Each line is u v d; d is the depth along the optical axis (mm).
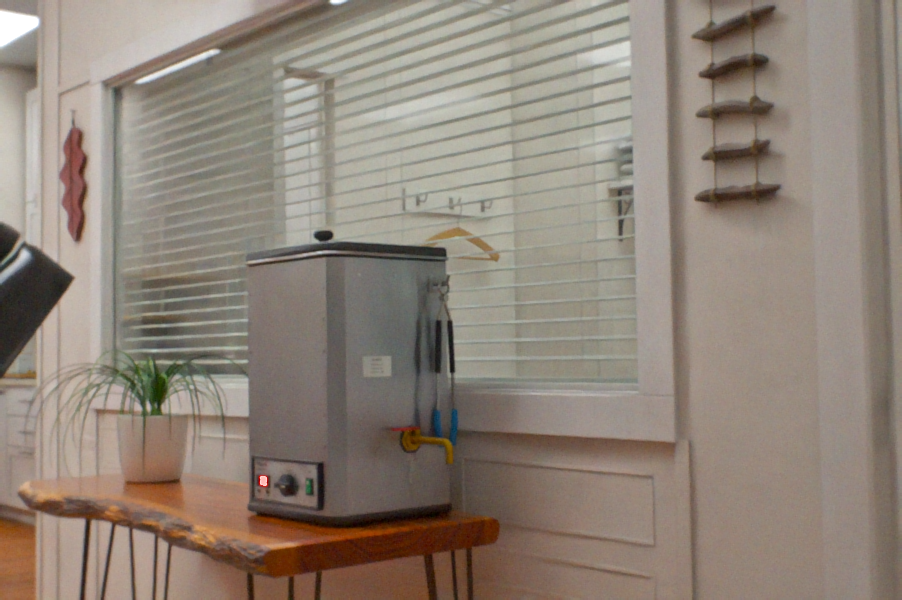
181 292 3614
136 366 2665
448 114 4706
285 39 2759
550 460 1985
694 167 1771
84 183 3423
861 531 1535
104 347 3318
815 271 1596
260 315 2074
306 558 1751
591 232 4579
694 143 1772
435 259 2048
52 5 3664
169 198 3682
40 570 3624
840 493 1560
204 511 2132
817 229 1594
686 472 1761
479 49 4835
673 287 1785
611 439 1884
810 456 1611
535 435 2014
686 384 1773
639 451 1839
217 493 2413
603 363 4546
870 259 1586
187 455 2943
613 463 1879
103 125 3348
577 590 1932
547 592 1981
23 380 7248
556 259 4719
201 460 2889
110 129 3344
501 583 2067
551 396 1966
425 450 2013
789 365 1639
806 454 1615
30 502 2513
